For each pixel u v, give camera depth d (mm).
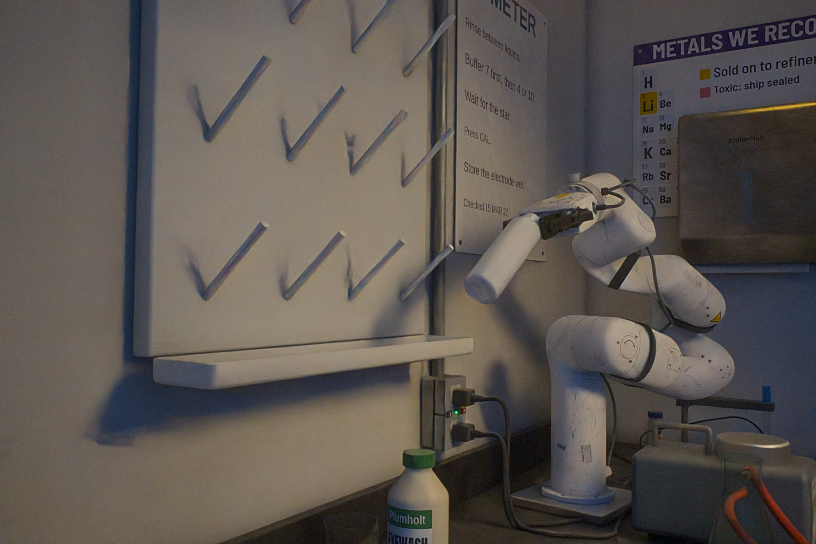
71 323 678
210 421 819
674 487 1056
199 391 806
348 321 986
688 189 1633
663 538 1097
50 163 662
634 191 1826
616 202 1206
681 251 1659
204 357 769
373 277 973
